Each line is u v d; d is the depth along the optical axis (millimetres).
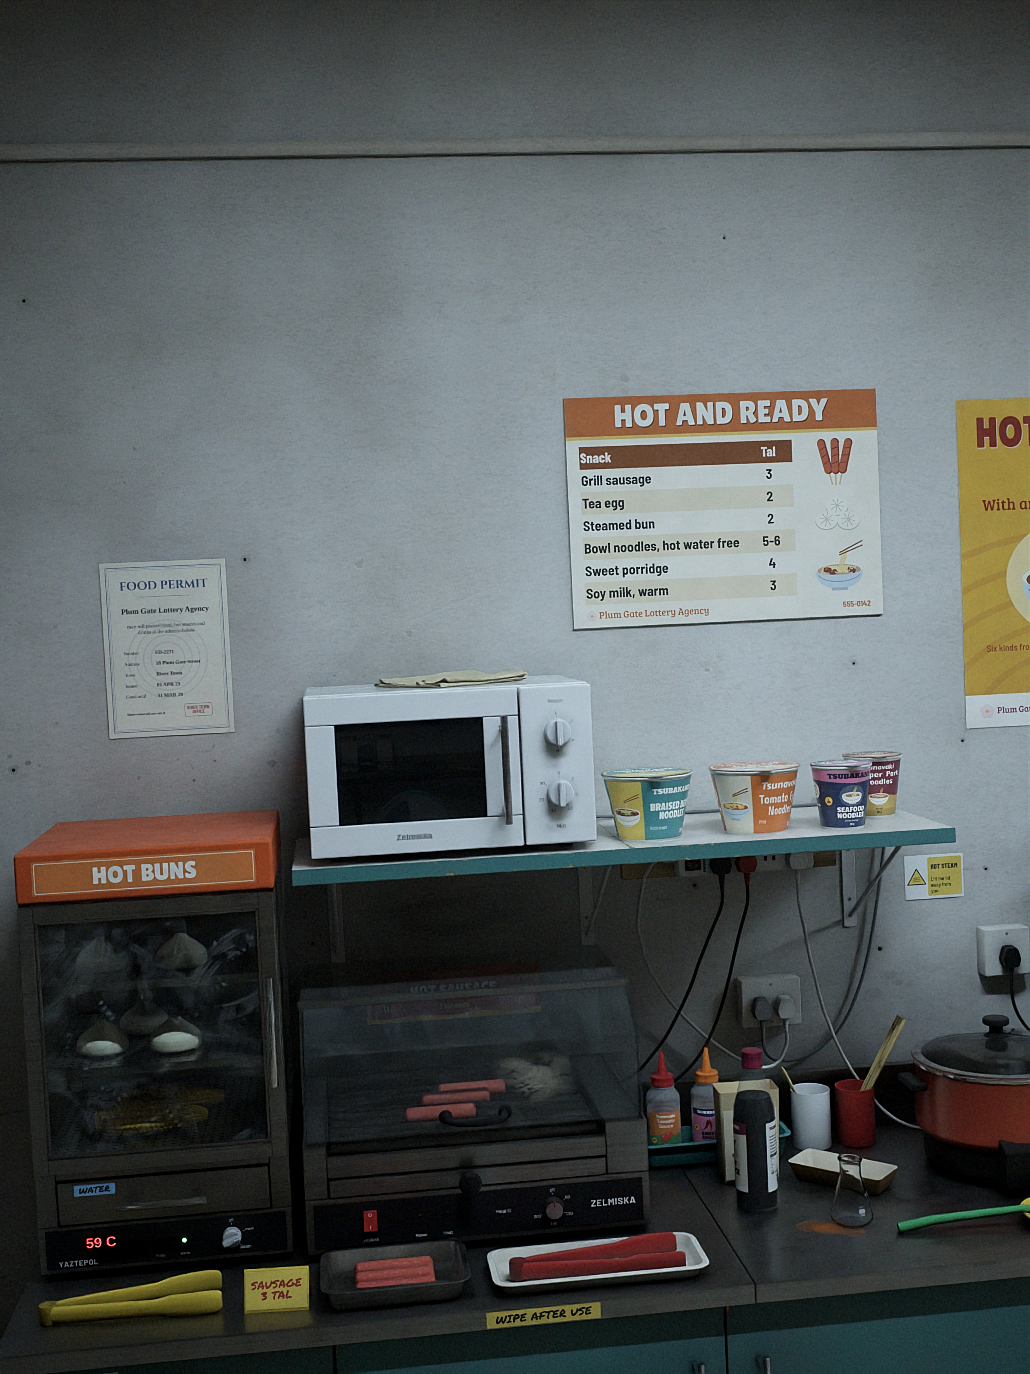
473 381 2693
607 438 2717
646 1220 2373
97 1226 2296
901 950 2828
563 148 2678
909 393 2782
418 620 2701
